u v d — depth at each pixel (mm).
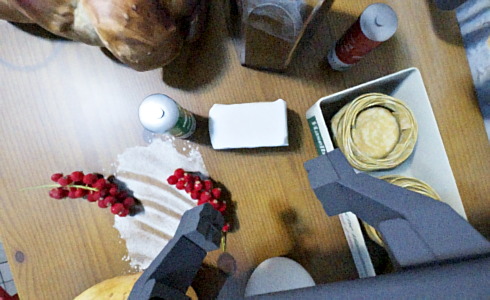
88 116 163
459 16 176
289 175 169
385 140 147
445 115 173
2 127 161
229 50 166
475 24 167
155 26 117
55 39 161
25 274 162
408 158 168
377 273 171
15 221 162
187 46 165
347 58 147
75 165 163
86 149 163
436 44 172
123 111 164
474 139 174
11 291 995
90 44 139
